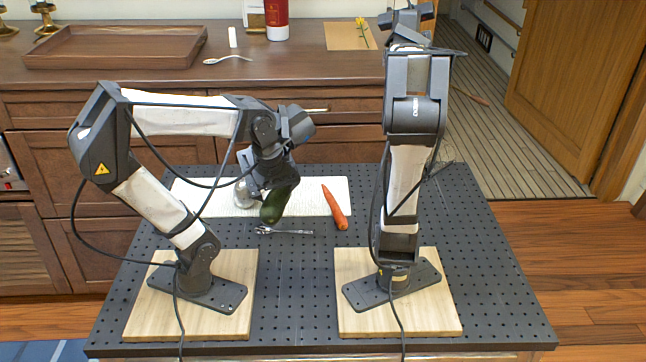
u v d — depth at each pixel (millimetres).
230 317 877
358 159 1484
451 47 4227
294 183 959
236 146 1439
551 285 1908
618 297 1859
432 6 1017
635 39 2036
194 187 1242
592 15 2309
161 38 1551
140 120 672
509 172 2579
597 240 2129
